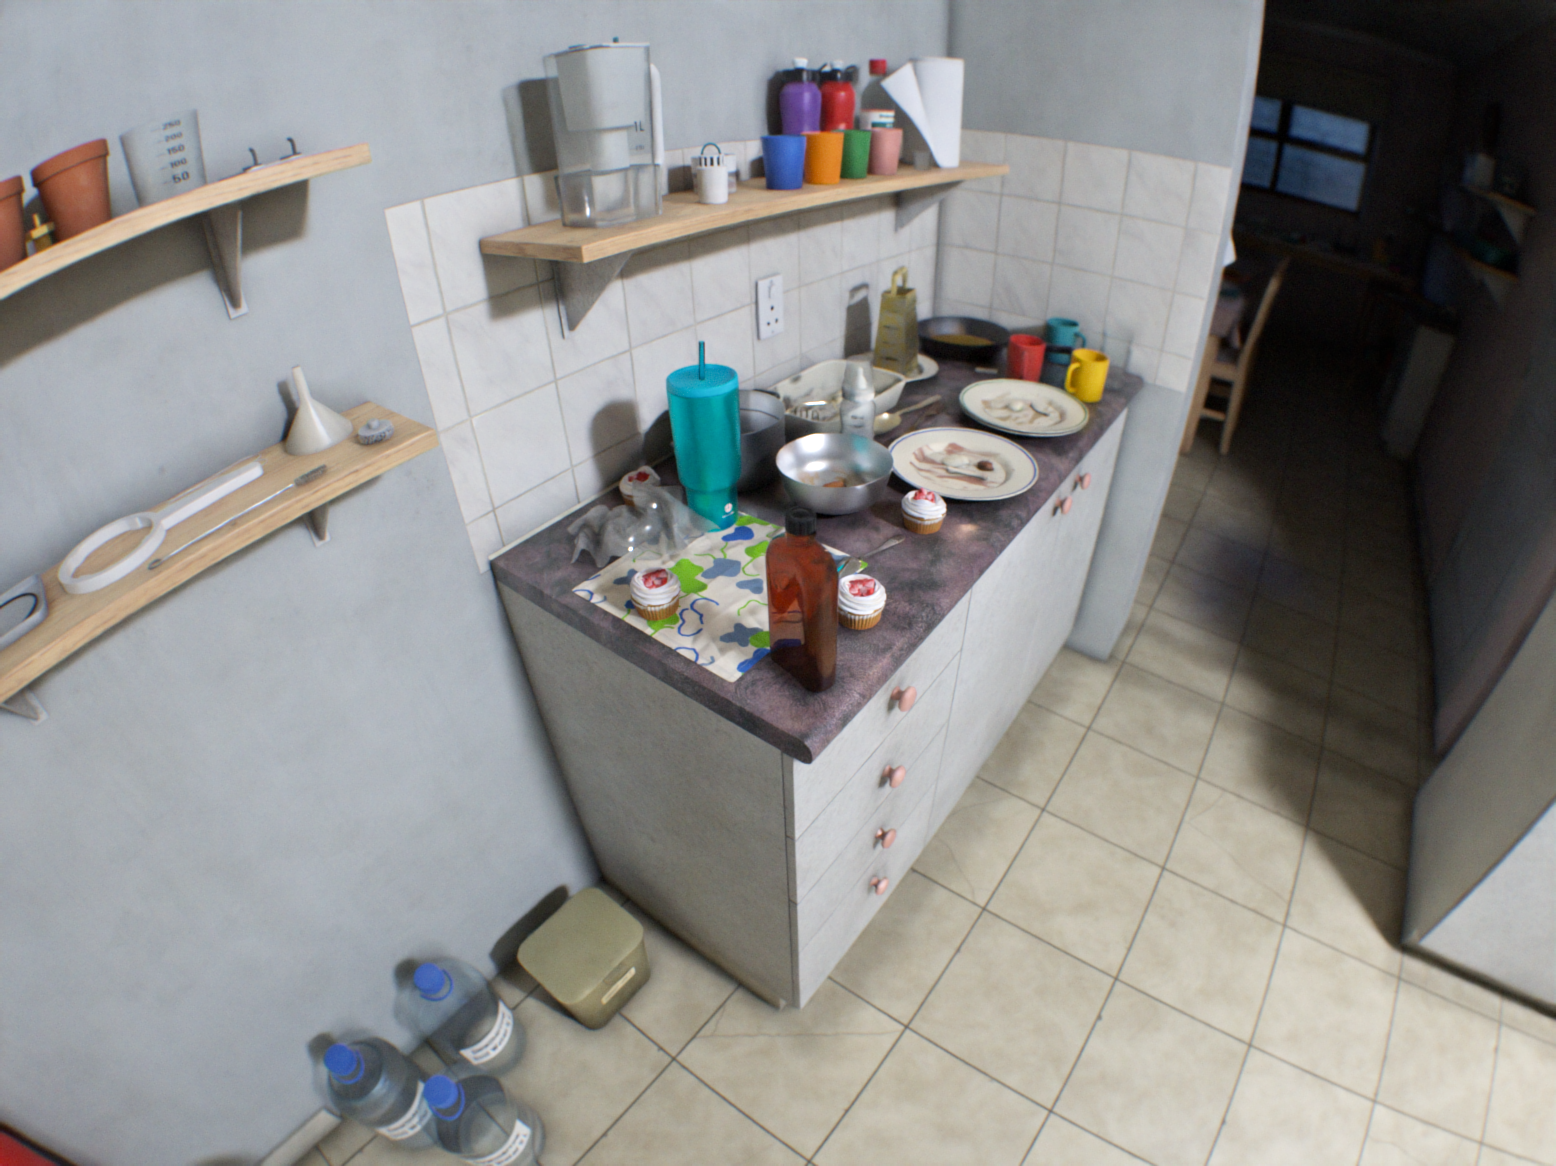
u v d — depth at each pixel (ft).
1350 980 4.261
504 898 4.457
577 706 3.716
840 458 3.934
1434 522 8.428
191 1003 2.669
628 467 4.040
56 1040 2.012
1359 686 6.637
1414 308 10.102
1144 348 5.283
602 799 4.275
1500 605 5.358
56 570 1.779
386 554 2.988
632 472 3.818
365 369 2.592
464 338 2.907
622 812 4.170
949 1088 4.048
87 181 1.267
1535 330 5.662
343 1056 3.138
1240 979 4.421
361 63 2.024
